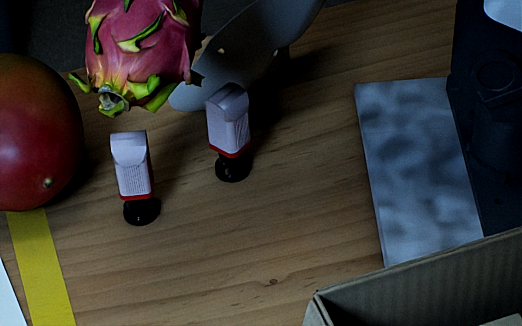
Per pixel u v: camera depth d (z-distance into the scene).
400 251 0.884
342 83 1.030
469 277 0.698
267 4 0.912
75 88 1.059
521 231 0.685
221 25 2.413
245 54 0.943
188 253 0.920
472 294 0.710
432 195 0.918
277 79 1.041
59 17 2.481
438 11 1.083
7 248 0.941
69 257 0.929
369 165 0.946
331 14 1.094
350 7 1.098
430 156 0.945
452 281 0.696
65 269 0.921
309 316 0.670
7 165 0.895
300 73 1.044
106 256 0.926
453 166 0.936
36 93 0.913
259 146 0.989
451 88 0.980
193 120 1.017
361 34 1.071
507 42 0.812
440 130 0.963
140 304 0.892
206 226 0.936
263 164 0.975
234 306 0.882
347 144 0.981
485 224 0.880
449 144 0.952
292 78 1.040
